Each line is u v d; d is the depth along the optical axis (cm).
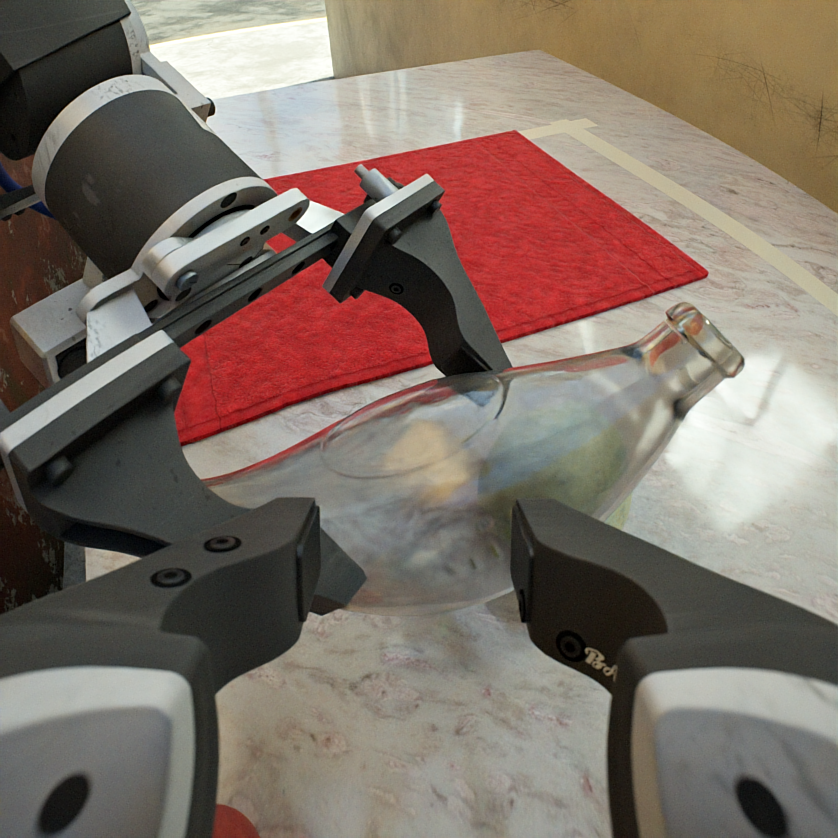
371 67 255.6
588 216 53.7
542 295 44.5
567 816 19.9
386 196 19.8
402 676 24.1
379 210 18.8
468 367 19.3
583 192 57.5
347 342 40.8
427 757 21.3
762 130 76.8
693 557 27.8
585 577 8.9
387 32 222.4
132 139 15.1
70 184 15.1
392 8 209.9
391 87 86.0
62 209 15.6
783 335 40.5
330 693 23.5
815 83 65.8
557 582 9.3
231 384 37.9
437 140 69.9
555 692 23.1
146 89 16.3
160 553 9.0
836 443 32.5
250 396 37.0
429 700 23.2
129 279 14.8
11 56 15.2
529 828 19.7
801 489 30.2
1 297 109.1
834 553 27.1
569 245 49.9
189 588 8.0
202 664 5.0
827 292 44.3
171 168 15.1
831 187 67.9
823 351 38.9
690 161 63.5
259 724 22.3
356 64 279.0
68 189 15.2
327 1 302.8
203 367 39.3
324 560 12.7
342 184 60.4
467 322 19.4
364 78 89.8
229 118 77.8
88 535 12.2
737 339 40.4
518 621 25.9
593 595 8.8
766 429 33.9
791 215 54.1
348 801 20.3
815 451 32.2
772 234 51.3
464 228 52.7
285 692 23.5
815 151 68.8
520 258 48.6
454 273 20.4
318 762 21.2
